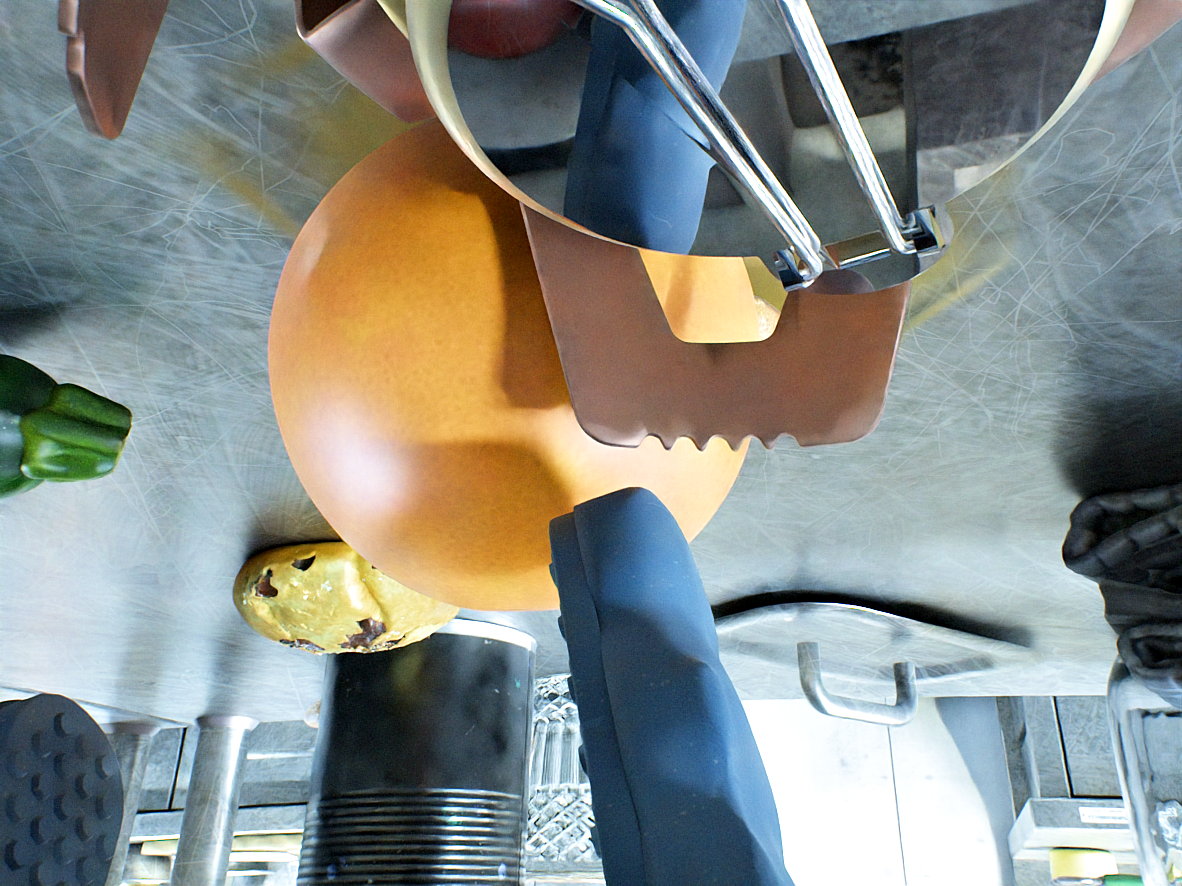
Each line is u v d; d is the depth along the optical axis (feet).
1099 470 1.060
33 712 0.426
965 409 0.936
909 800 7.298
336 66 0.397
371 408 0.470
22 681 2.040
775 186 0.338
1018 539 1.257
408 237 0.469
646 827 0.299
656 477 0.488
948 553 1.311
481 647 1.634
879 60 0.291
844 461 1.047
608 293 0.450
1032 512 1.173
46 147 0.635
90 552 1.334
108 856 0.439
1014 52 0.289
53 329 0.829
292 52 0.551
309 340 0.486
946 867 7.104
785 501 1.152
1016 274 0.739
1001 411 0.939
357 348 0.469
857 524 1.218
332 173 0.646
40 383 0.821
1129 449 1.013
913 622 1.546
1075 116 0.597
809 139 0.319
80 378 0.903
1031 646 1.744
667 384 0.437
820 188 0.339
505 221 0.465
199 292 0.774
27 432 0.795
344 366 0.473
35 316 0.811
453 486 0.469
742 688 2.123
